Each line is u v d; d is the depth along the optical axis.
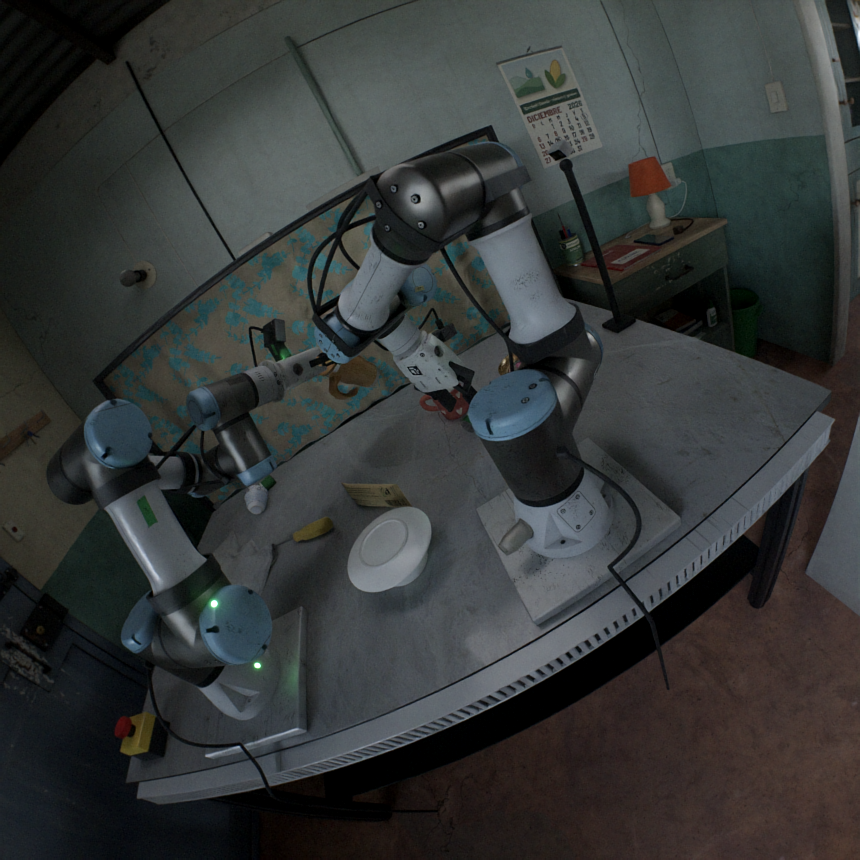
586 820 0.548
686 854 0.396
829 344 1.256
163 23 0.594
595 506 0.391
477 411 0.350
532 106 1.088
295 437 1.047
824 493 0.927
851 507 0.562
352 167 1.006
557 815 0.581
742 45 0.843
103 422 0.250
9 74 0.328
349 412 1.080
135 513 0.267
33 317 0.783
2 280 0.677
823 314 1.222
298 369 0.569
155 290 0.954
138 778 0.279
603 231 1.375
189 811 0.521
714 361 0.577
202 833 0.493
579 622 0.349
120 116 0.678
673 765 0.583
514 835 0.564
